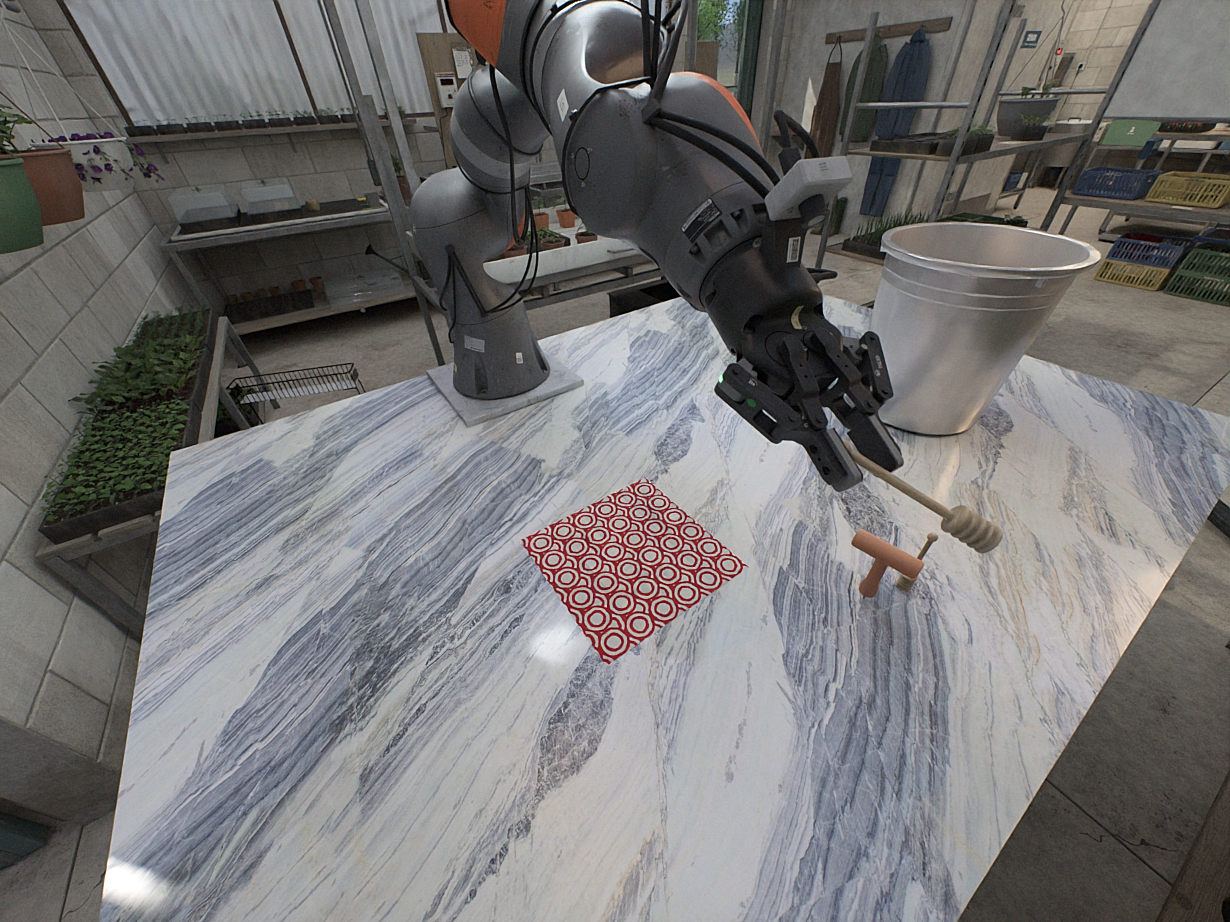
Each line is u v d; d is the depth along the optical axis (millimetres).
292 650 609
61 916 1028
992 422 944
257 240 3525
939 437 912
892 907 398
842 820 446
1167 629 1442
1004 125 2488
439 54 3153
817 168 262
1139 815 1087
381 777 490
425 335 3492
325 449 964
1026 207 5978
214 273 3437
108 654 1249
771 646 587
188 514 825
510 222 896
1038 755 482
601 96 332
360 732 526
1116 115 3351
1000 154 2059
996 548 694
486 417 1019
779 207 282
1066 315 3309
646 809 459
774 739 504
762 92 5194
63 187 1214
